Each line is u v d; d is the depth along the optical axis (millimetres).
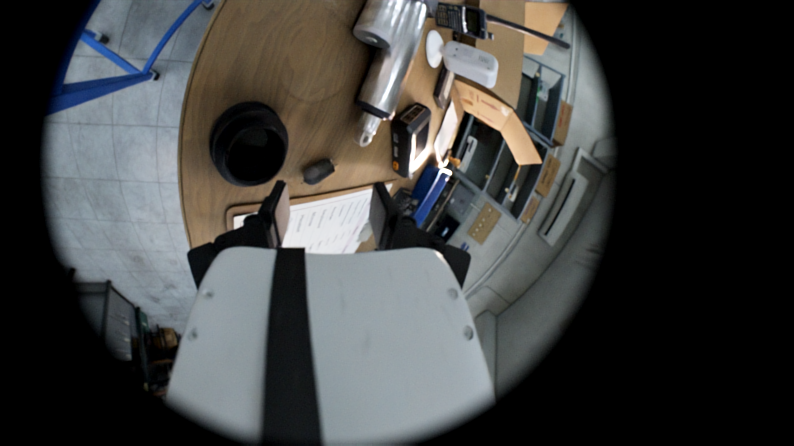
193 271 55
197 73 83
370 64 173
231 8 70
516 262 1026
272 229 97
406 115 241
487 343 580
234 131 105
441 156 559
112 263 346
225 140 105
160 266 705
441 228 1945
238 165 128
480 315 1141
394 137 257
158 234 660
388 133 257
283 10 94
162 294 749
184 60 462
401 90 157
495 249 1365
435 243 77
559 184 678
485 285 1309
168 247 739
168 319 854
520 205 1045
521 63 170
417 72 233
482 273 1418
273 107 136
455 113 478
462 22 156
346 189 254
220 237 79
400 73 146
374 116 171
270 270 53
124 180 417
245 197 159
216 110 107
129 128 379
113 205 370
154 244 645
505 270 1131
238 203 157
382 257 61
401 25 127
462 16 146
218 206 143
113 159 339
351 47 148
